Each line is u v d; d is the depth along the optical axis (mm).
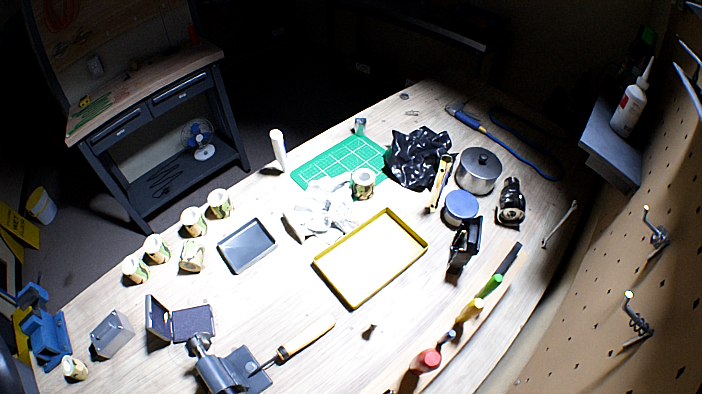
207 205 688
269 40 2969
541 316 475
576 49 1228
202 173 1731
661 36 432
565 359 219
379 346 479
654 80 394
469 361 448
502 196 623
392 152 715
